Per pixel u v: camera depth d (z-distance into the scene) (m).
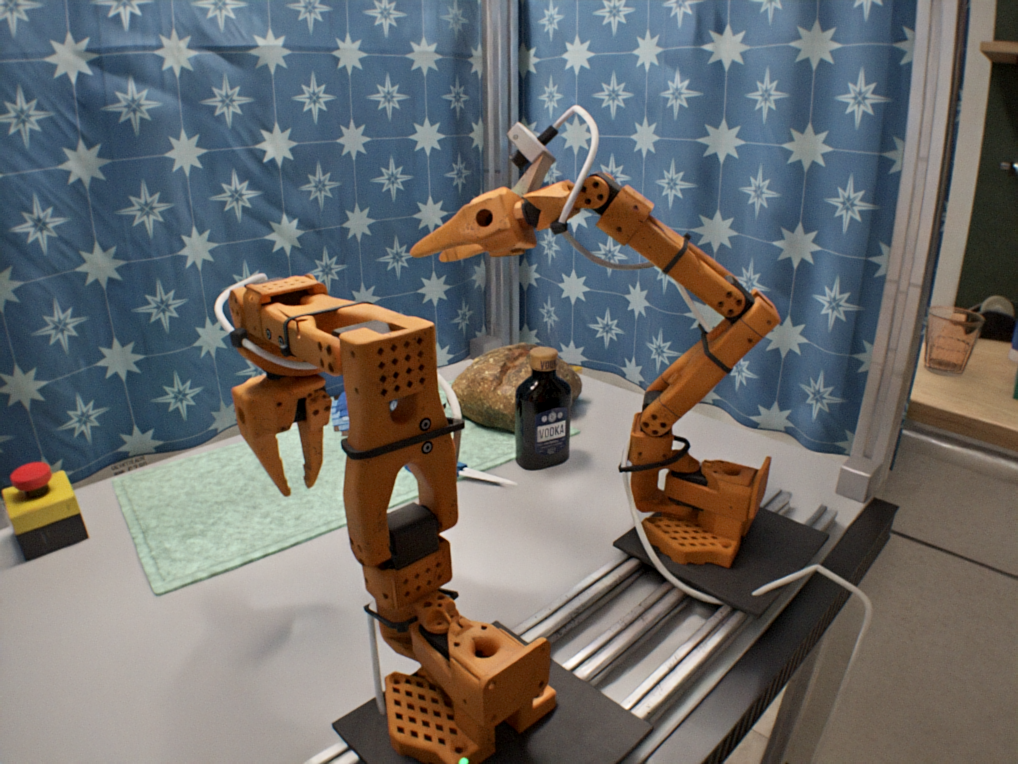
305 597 0.543
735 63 0.743
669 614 0.512
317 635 0.500
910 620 0.893
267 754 0.391
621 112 0.882
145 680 0.442
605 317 1.009
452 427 0.380
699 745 0.403
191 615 0.513
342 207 0.879
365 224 0.917
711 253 0.842
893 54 0.598
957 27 0.508
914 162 0.574
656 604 0.511
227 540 0.610
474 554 0.604
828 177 0.699
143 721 0.406
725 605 0.502
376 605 0.416
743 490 0.530
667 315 0.890
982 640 0.814
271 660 0.472
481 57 0.971
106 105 0.628
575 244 0.510
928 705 0.896
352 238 0.907
